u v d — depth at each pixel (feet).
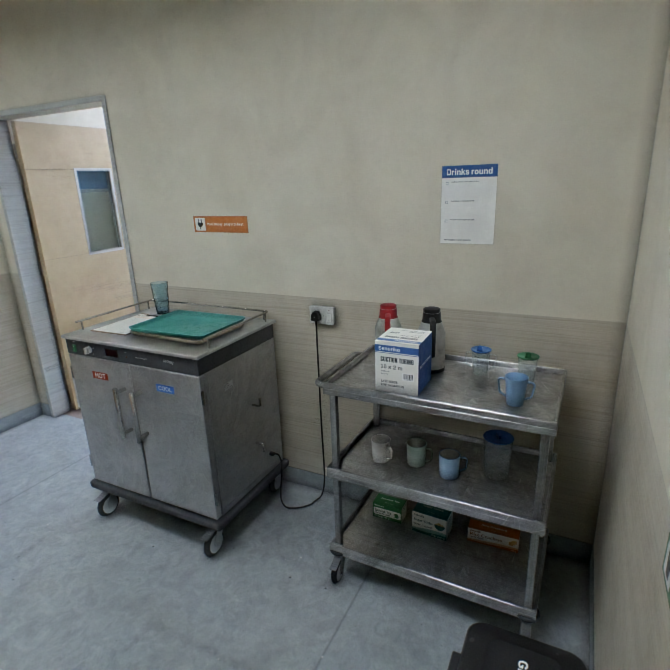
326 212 7.161
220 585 6.754
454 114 6.019
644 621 2.939
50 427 11.441
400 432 7.224
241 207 7.795
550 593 6.432
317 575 6.864
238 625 6.132
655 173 4.786
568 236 5.845
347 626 6.063
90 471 9.597
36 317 11.273
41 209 10.938
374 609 6.289
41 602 6.582
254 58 6.975
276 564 7.089
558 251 5.940
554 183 5.752
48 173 10.995
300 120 6.933
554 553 7.083
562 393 5.404
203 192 8.041
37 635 6.095
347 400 7.949
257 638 5.947
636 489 3.769
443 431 7.065
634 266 5.632
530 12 5.383
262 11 6.726
